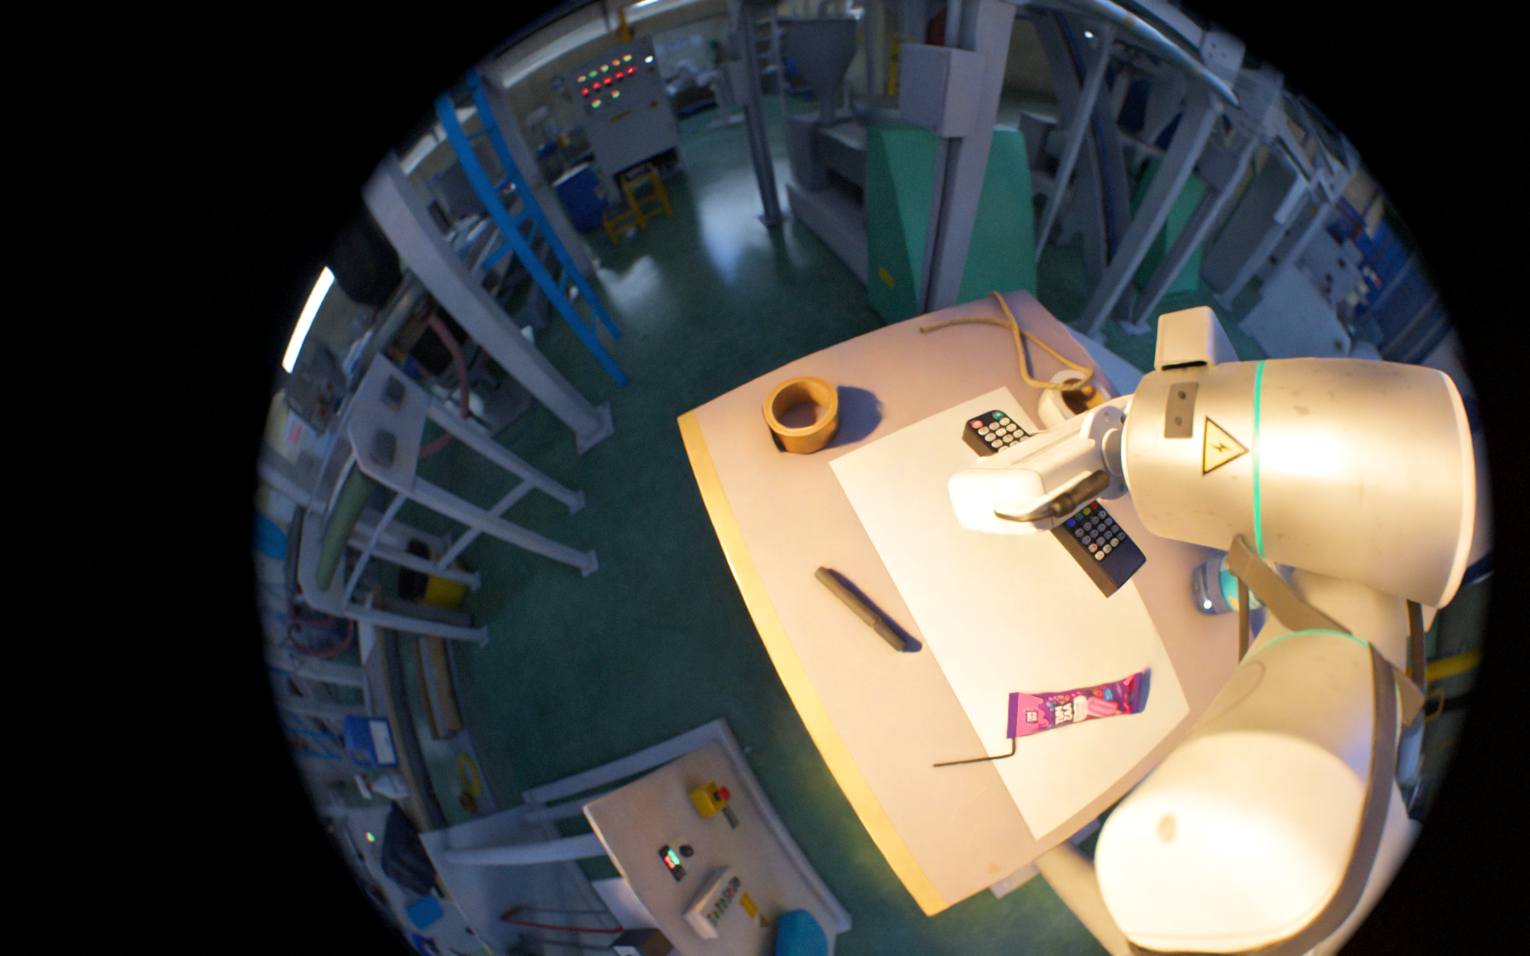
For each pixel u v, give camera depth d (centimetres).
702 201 196.4
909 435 51.3
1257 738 5.4
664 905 39.7
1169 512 15.2
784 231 176.6
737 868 67.0
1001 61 27.1
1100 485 17.9
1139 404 15.5
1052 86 433.5
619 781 101.5
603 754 104.0
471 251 86.6
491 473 134.9
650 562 123.6
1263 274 192.0
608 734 106.3
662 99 132.3
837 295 158.1
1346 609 6.2
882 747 40.8
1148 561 46.8
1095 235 118.6
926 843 37.2
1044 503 18.1
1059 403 47.9
